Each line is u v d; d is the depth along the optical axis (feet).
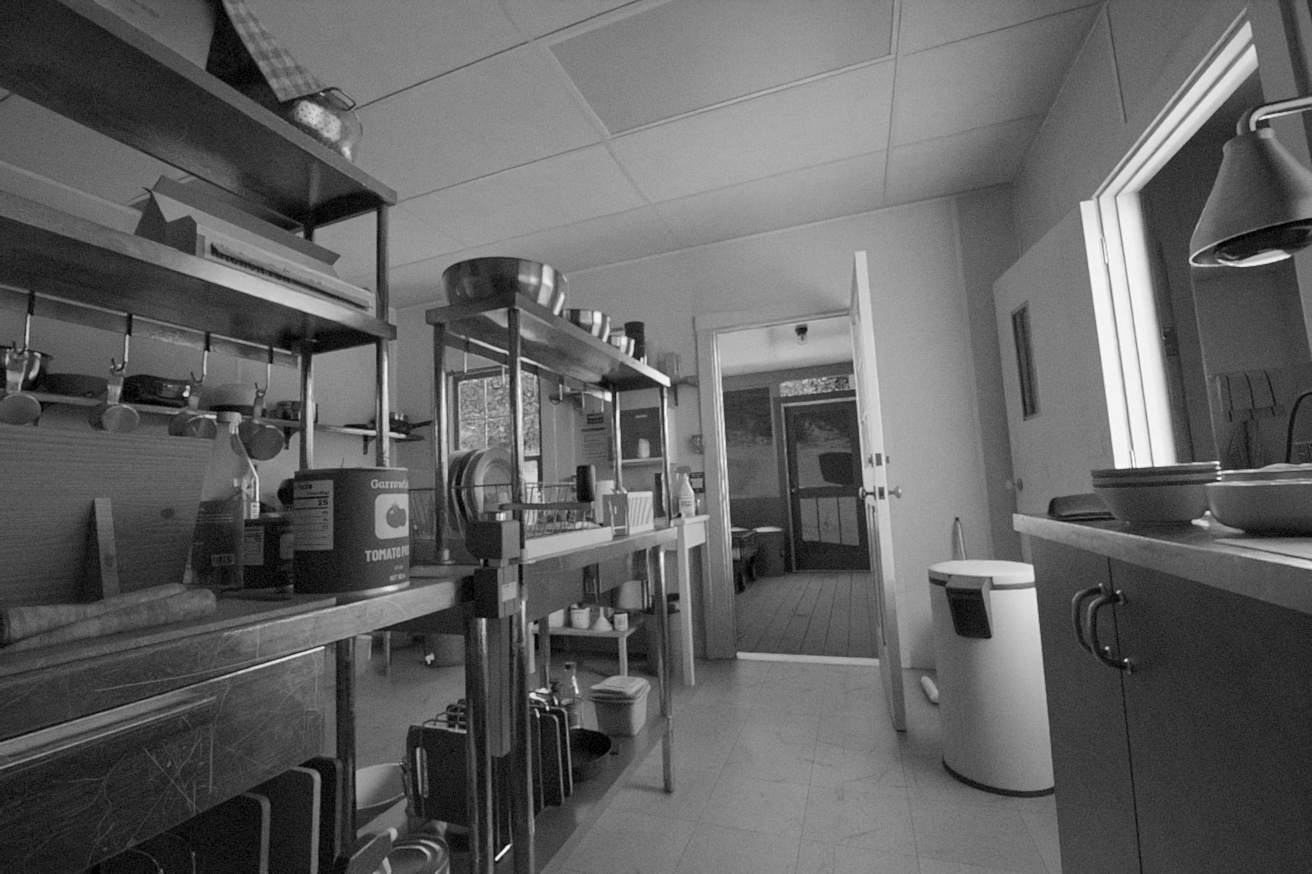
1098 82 6.381
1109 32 5.986
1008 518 9.444
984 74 7.107
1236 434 14.490
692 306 11.751
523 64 6.622
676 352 11.802
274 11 5.698
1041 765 5.631
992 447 9.607
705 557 11.068
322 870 3.078
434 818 4.229
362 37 6.098
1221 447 14.820
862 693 8.699
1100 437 6.644
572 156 8.490
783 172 9.191
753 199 10.014
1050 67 7.015
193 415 3.334
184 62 2.649
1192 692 2.035
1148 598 2.316
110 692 1.528
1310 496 1.883
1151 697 2.346
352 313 3.491
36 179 8.081
